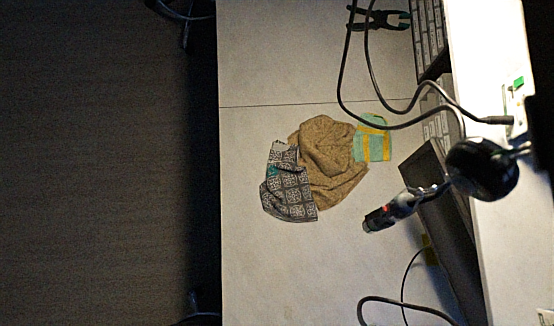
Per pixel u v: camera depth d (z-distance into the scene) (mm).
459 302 1212
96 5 2601
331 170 1530
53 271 2298
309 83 1638
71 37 2560
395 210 617
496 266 700
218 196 2379
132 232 2339
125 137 2443
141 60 2535
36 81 2505
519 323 683
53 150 2426
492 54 772
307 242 1519
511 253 704
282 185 1547
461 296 1182
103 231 2339
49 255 2314
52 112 2470
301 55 1660
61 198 2374
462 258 1067
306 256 1510
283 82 1638
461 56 771
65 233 2337
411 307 798
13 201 2370
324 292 1486
